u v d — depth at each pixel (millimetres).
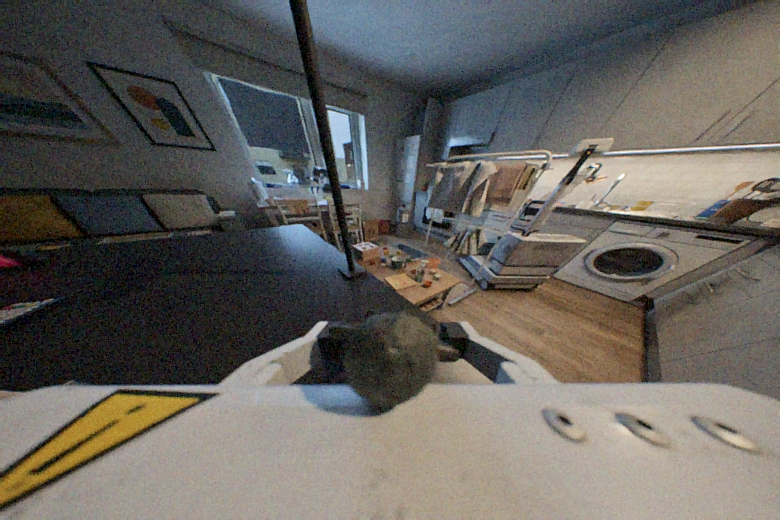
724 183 1200
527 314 1290
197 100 1425
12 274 374
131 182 1499
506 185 775
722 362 646
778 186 1082
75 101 1159
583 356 988
